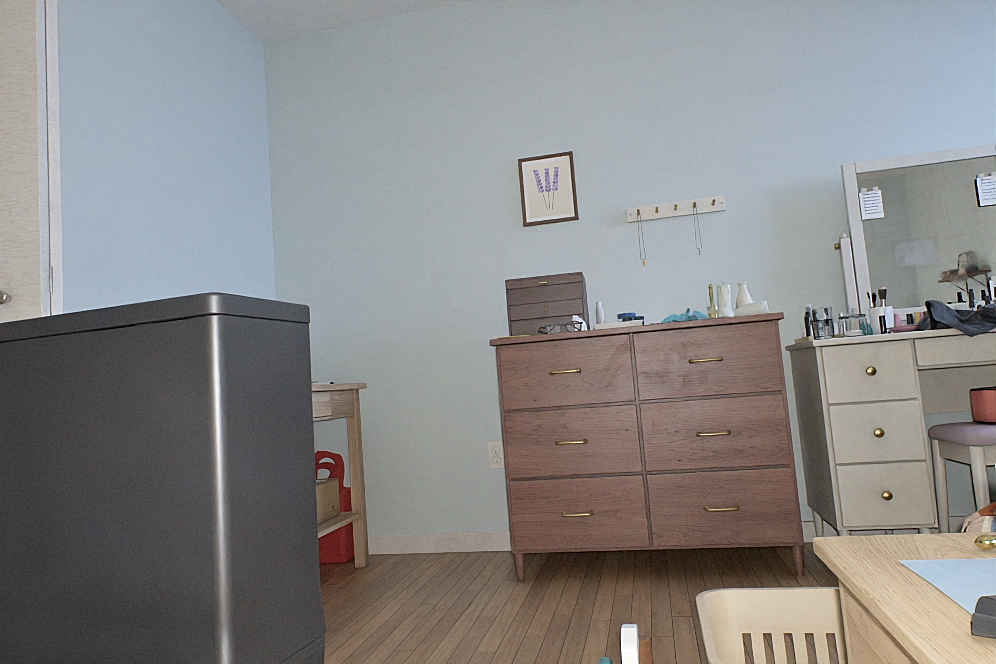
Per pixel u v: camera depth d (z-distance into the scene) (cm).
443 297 299.5
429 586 241.6
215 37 289.4
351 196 312.5
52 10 155.6
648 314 280.0
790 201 271.3
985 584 65.7
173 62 260.4
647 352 232.3
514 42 301.0
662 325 230.4
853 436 218.5
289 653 77.8
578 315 257.3
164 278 243.8
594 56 292.8
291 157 320.5
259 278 304.9
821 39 273.3
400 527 296.1
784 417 221.5
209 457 71.5
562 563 258.1
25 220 146.7
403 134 309.2
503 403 241.8
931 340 215.7
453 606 217.1
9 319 144.9
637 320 238.7
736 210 275.5
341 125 316.2
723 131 278.9
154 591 72.8
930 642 53.9
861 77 269.0
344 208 312.8
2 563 80.3
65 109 207.7
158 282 240.5
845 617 85.6
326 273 312.4
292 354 84.4
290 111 322.4
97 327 77.4
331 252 312.6
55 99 153.9
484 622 200.0
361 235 310.0
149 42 248.1
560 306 257.9
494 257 295.8
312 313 312.4
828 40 272.7
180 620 71.5
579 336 236.2
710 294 250.7
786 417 223.1
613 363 234.5
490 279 295.5
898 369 217.1
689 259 278.1
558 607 208.2
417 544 293.0
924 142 262.4
